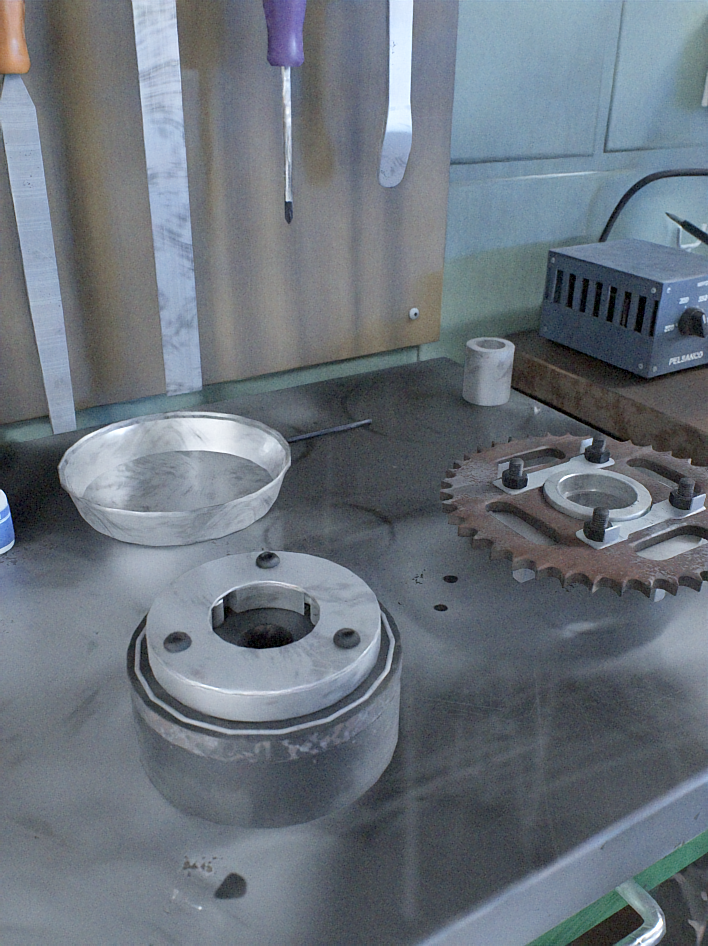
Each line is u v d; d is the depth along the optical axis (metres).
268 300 0.654
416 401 0.686
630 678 0.391
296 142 0.616
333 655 0.314
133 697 0.321
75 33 0.514
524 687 0.385
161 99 0.513
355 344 0.712
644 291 0.676
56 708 0.369
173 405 0.668
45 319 0.528
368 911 0.285
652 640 0.416
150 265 0.596
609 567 0.405
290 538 0.497
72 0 0.507
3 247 0.541
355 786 0.323
